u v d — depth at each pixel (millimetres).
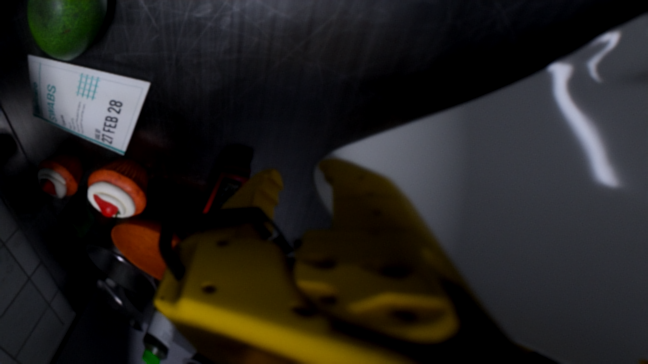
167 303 84
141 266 325
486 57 99
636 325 74
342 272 53
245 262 69
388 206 67
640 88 76
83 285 693
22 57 295
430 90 113
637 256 78
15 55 302
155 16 171
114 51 208
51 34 157
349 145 115
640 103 76
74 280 653
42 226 528
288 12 128
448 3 97
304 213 185
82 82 235
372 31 114
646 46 75
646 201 78
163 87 199
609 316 77
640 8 77
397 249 51
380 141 111
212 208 213
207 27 155
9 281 495
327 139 149
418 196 105
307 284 56
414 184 106
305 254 61
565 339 78
